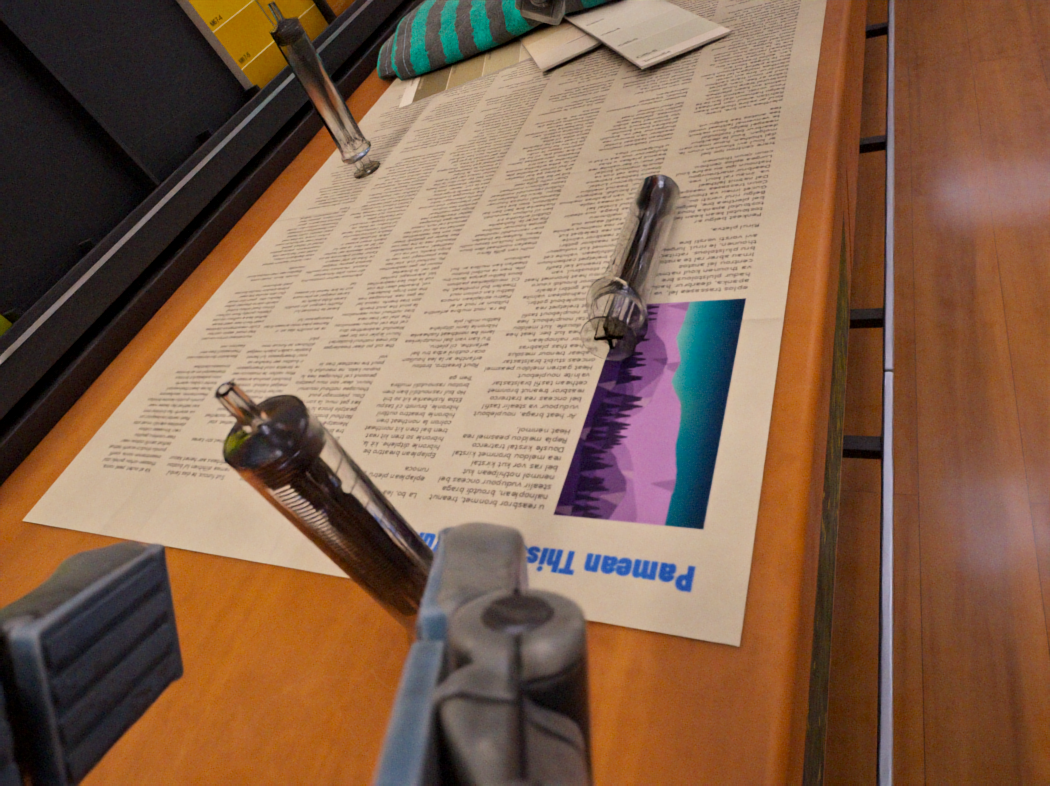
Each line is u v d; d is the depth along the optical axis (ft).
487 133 1.274
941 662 2.717
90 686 0.293
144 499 0.895
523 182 1.096
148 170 1.304
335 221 1.259
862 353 3.848
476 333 0.873
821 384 0.656
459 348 0.865
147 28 1.375
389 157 1.370
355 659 0.617
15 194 1.159
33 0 1.209
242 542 0.771
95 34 1.291
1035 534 2.903
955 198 4.388
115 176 1.298
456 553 0.307
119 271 1.230
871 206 4.624
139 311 1.255
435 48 1.561
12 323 1.137
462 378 0.823
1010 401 3.339
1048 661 2.593
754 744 0.458
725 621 0.517
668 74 1.164
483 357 0.835
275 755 0.582
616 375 0.732
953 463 3.237
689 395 0.677
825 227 0.774
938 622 2.815
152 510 0.873
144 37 1.368
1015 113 4.720
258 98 1.506
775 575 0.529
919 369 3.645
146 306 1.266
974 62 5.282
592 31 1.359
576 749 0.216
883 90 5.475
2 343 1.075
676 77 1.146
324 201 1.341
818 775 1.652
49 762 0.273
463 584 0.274
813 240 0.764
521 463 0.698
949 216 4.303
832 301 0.773
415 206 1.180
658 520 0.596
